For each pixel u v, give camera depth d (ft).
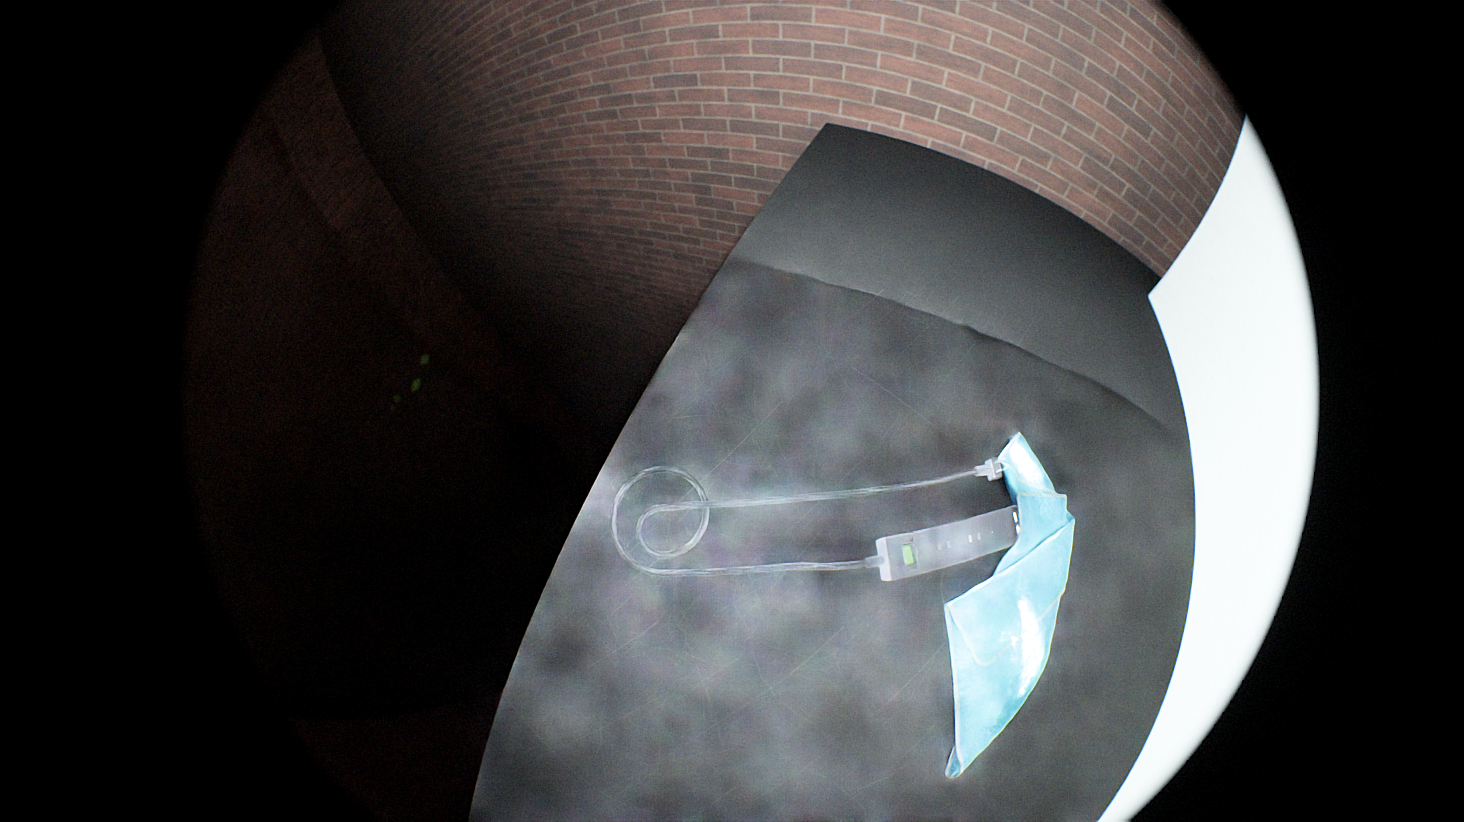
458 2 1.599
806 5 1.979
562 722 0.826
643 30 2.578
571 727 0.819
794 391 1.458
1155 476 1.066
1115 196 1.961
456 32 2.202
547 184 5.491
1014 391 1.402
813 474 1.290
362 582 8.556
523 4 2.037
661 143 4.152
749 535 1.196
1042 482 1.153
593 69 3.170
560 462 25.086
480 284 11.112
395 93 3.191
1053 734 0.580
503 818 0.438
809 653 0.982
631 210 5.550
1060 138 1.946
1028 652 0.827
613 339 10.548
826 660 0.964
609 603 1.083
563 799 0.608
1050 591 0.925
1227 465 0.622
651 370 11.463
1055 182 2.387
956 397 1.406
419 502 12.838
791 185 2.234
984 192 2.292
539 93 3.600
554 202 5.913
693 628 1.042
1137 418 1.254
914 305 1.660
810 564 1.105
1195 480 0.946
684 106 3.528
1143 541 0.921
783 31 2.332
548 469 23.814
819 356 1.533
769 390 1.465
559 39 2.698
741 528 1.209
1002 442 1.290
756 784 0.719
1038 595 0.928
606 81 3.340
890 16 1.799
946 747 0.709
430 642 12.846
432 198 6.914
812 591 1.089
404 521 11.819
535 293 9.895
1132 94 0.886
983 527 1.043
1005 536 1.014
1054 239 2.024
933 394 1.419
